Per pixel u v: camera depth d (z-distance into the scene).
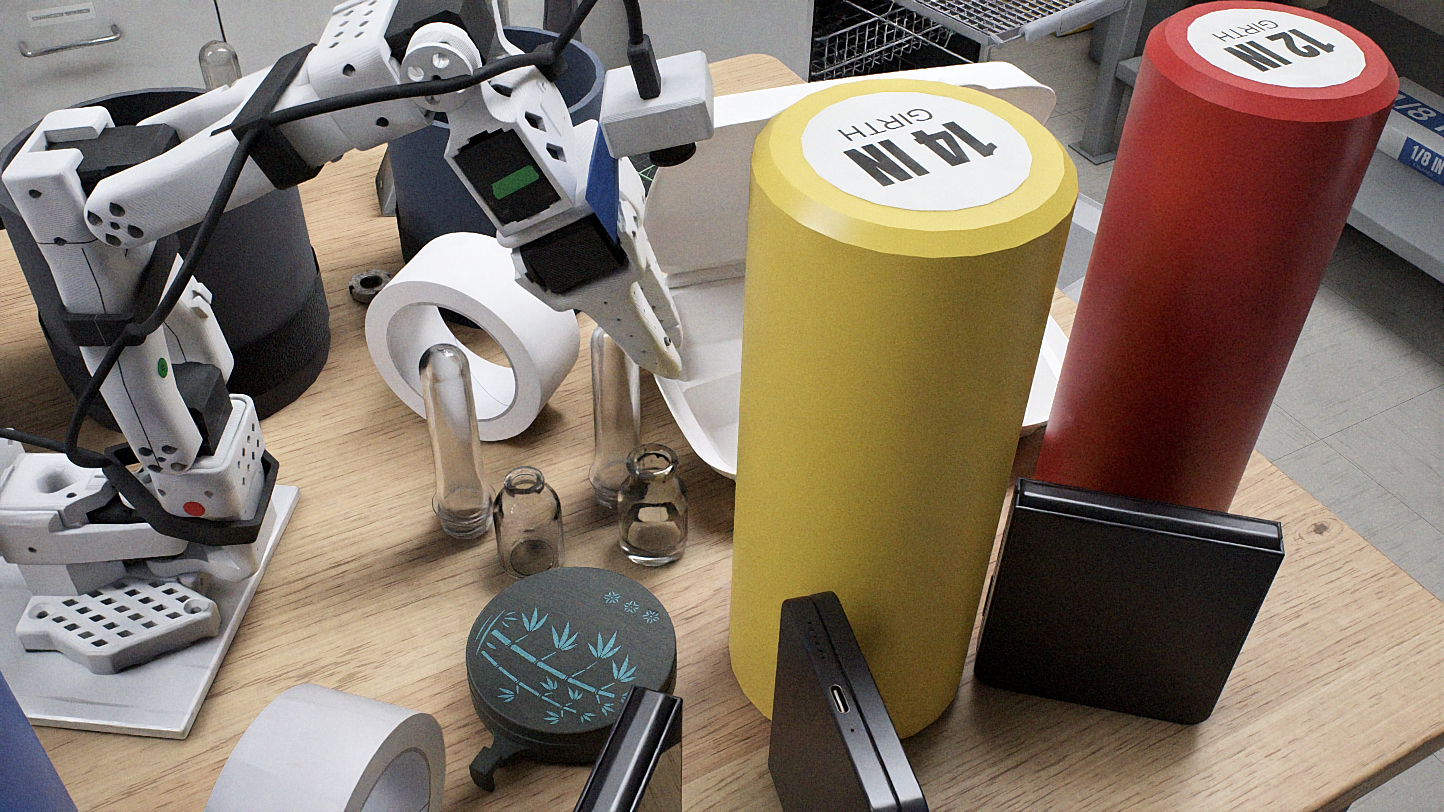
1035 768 0.594
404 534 0.689
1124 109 2.620
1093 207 2.132
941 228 0.415
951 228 0.415
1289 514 0.719
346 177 0.945
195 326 0.562
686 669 0.630
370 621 0.646
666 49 2.167
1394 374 2.020
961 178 0.437
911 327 0.432
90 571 0.616
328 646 0.634
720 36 2.043
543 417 0.760
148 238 0.472
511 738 0.581
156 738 0.593
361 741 0.472
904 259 0.415
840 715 0.464
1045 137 0.459
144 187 0.457
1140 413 0.591
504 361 0.797
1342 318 2.123
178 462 0.545
